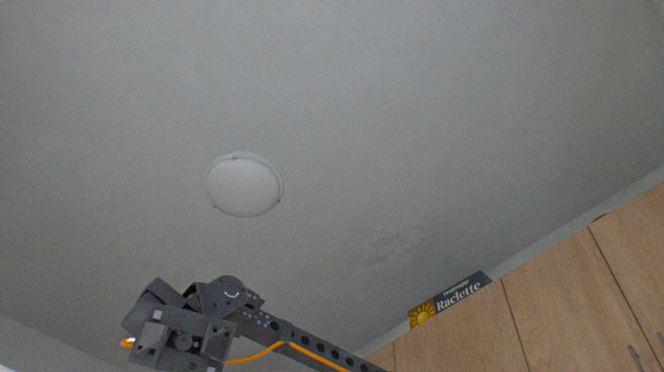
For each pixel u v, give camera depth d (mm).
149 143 2306
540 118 2224
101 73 2105
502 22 1975
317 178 2419
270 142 2301
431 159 2353
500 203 2505
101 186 2450
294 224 2590
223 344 630
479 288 2395
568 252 2076
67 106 2196
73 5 1941
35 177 2420
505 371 1992
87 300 2937
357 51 2046
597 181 2424
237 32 2001
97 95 2165
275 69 2092
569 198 2486
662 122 2234
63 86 2140
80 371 3147
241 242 2664
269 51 2047
